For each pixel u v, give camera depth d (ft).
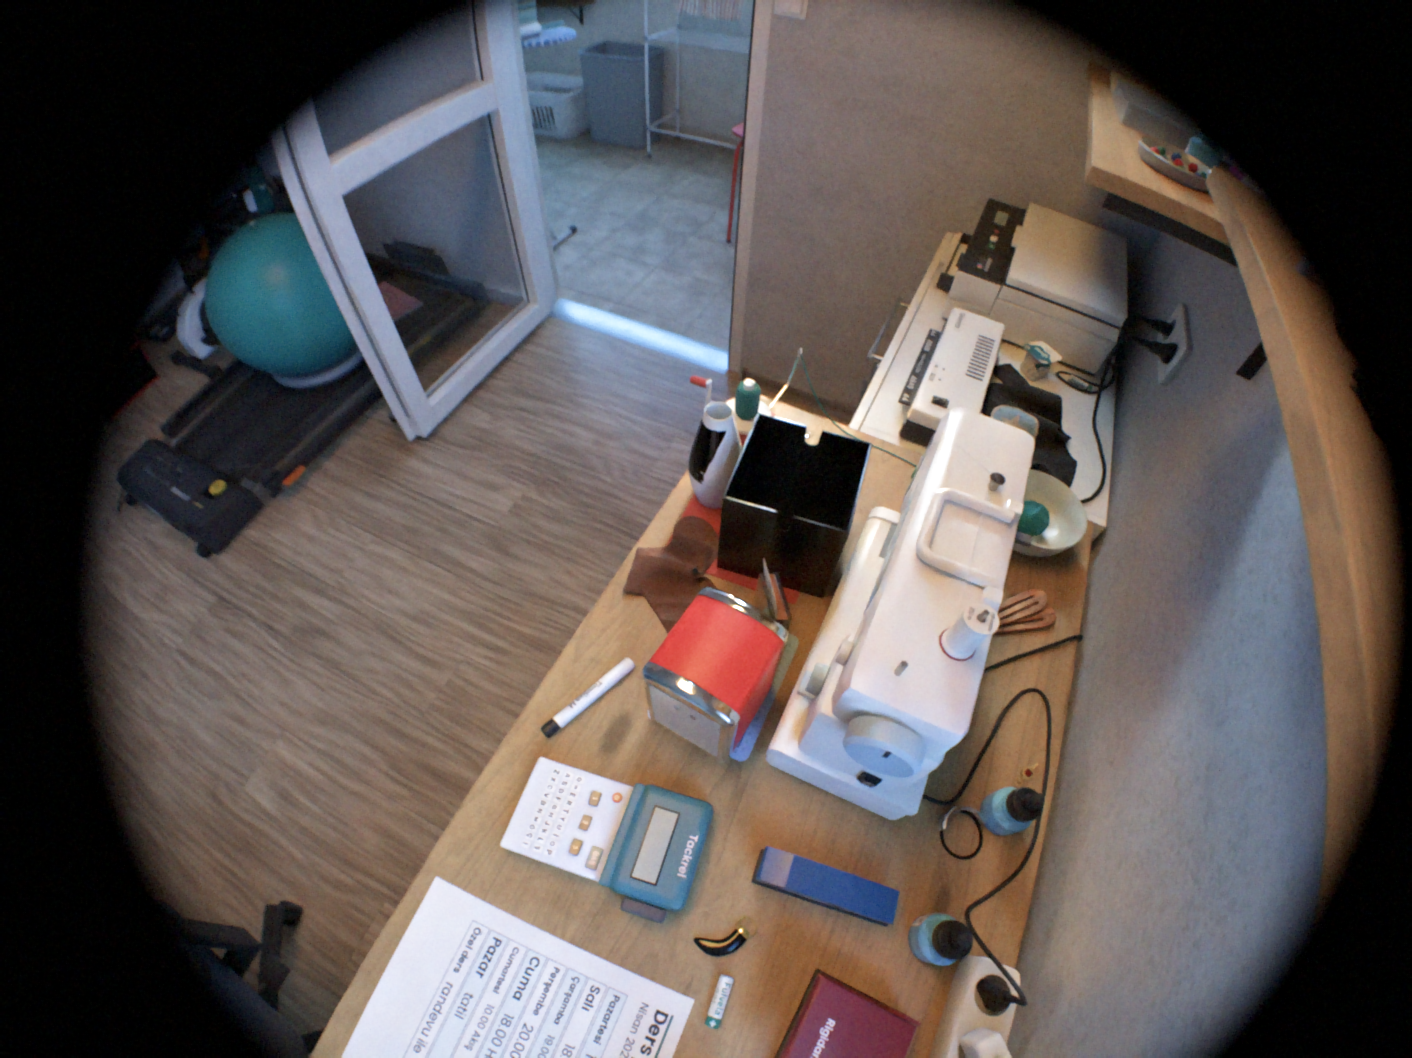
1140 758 1.952
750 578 2.581
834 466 2.537
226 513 5.020
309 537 5.346
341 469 5.796
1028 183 4.032
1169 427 2.729
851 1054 1.508
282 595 5.010
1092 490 3.123
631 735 2.192
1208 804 1.514
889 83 3.860
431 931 1.794
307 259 4.969
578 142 10.232
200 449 5.511
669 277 7.889
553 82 10.298
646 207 8.935
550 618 5.100
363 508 5.561
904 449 3.067
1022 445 1.869
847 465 2.510
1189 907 1.401
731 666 1.780
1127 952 1.556
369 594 5.087
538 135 10.373
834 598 2.309
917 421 3.053
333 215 3.905
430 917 1.816
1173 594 2.163
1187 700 1.818
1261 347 1.954
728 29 8.601
